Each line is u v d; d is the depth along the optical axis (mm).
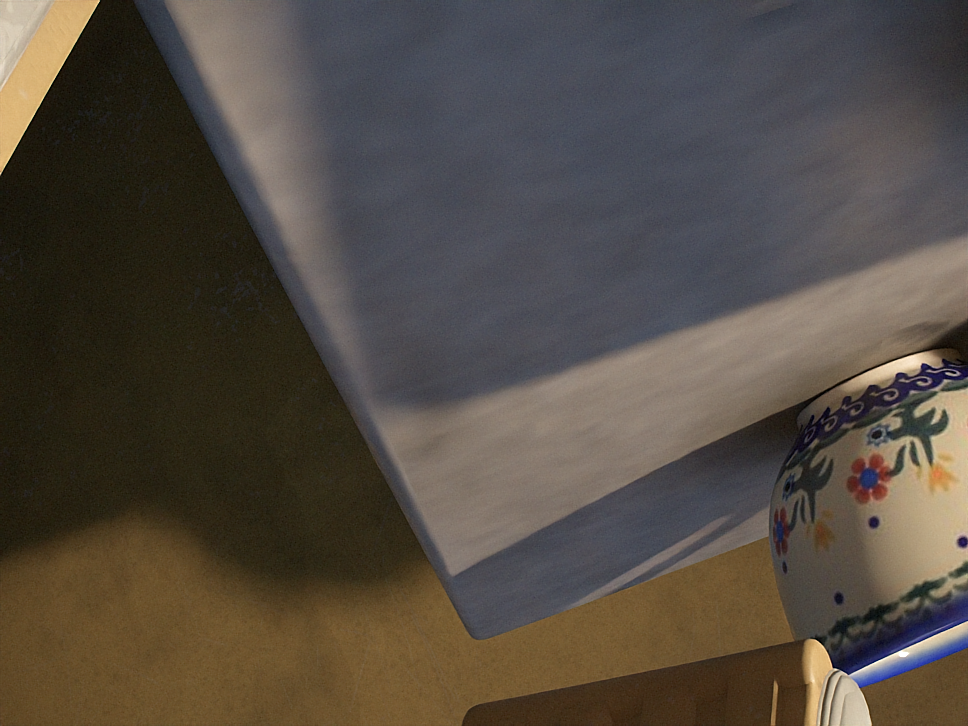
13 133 58
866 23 289
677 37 272
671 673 110
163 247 1535
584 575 651
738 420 512
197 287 1523
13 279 1538
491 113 275
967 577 466
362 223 297
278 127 256
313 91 250
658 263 365
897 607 472
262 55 235
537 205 315
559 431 458
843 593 485
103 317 1522
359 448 1475
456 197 300
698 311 404
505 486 491
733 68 289
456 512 500
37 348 1520
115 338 1516
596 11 255
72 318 1524
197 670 1435
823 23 284
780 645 107
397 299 335
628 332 401
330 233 297
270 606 1445
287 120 255
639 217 337
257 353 1503
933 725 1379
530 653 1419
